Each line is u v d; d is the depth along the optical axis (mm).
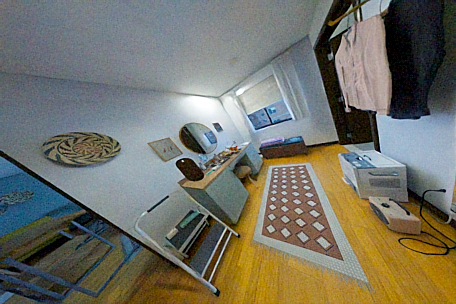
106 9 537
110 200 776
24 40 534
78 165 717
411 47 395
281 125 2256
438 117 490
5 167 1858
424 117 542
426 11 333
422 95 432
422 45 369
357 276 570
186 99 1705
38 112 665
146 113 1163
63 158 667
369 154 881
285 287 625
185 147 1408
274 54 1589
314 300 551
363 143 1681
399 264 559
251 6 790
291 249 777
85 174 728
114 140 869
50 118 692
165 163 1151
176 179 1187
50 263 1115
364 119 1515
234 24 879
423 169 652
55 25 525
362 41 470
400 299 476
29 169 585
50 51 611
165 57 935
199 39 890
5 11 439
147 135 1101
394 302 475
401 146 736
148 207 927
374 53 434
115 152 855
